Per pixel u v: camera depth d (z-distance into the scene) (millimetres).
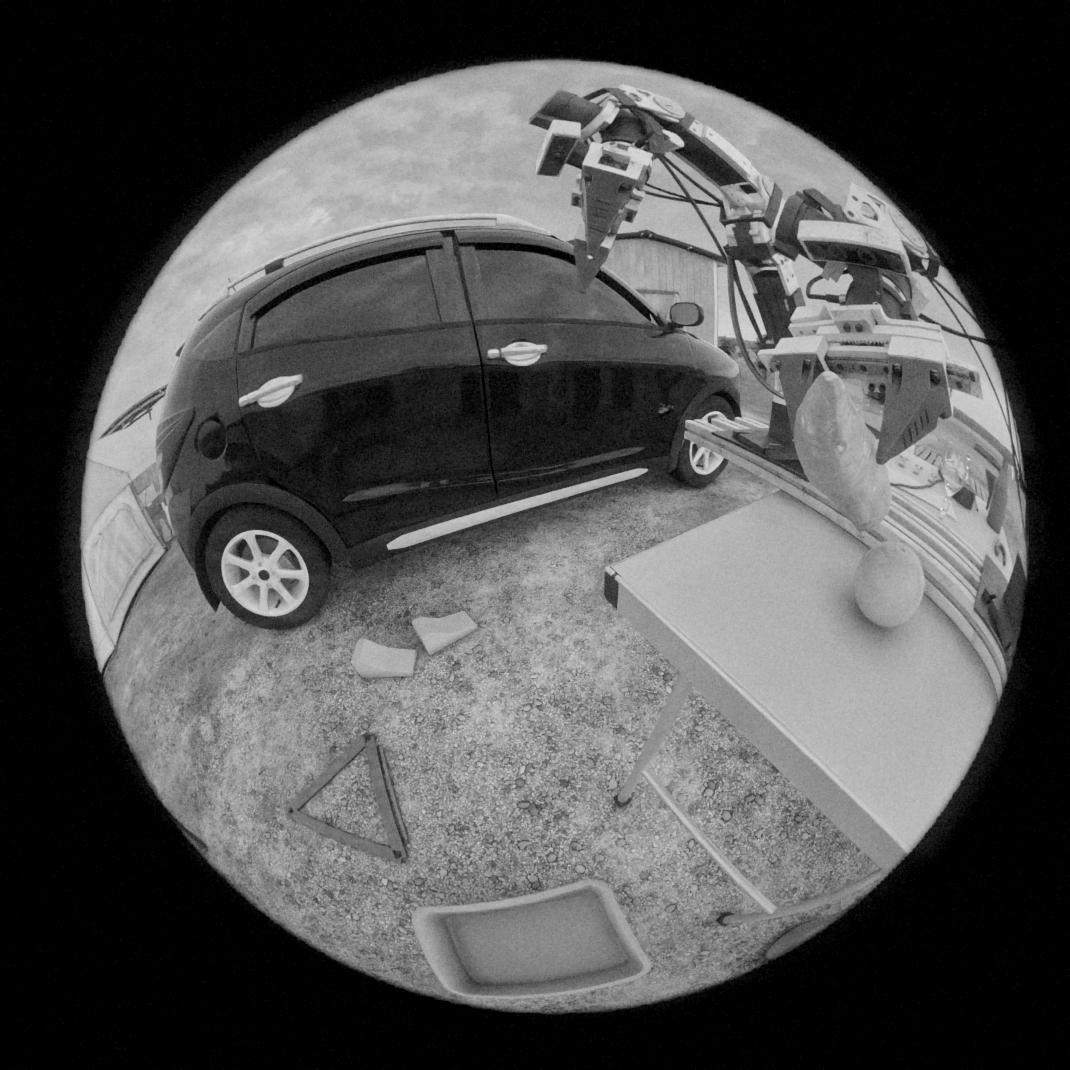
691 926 349
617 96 102
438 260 969
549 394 1321
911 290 103
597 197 158
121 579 1097
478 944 342
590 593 1380
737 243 289
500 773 779
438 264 973
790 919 236
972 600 154
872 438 131
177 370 607
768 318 376
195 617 1237
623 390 1477
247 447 836
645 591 306
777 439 503
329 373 894
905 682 164
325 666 1075
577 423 1461
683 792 687
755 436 522
